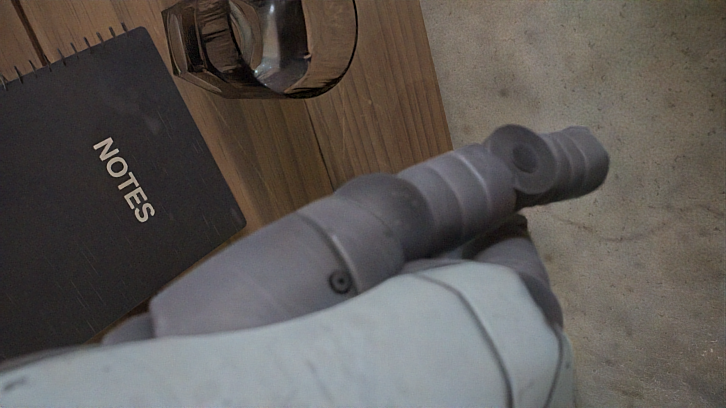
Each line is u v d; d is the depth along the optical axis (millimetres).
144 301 365
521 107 499
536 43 460
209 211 377
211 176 375
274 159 421
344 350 70
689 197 428
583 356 582
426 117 530
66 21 319
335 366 68
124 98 333
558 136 123
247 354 67
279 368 66
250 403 62
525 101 493
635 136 436
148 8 349
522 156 114
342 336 71
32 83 300
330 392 66
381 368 70
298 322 73
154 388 60
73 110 315
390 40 489
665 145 423
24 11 307
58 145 312
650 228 462
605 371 569
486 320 80
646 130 428
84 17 325
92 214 327
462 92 539
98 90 323
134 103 337
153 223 352
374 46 477
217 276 77
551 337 84
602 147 125
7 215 299
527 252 109
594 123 456
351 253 83
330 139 455
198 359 65
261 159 414
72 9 320
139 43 336
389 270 87
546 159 116
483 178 107
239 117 398
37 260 310
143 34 337
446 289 82
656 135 424
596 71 435
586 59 436
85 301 329
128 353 66
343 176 468
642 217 463
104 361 64
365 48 471
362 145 479
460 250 138
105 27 333
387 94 493
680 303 474
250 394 63
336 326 72
